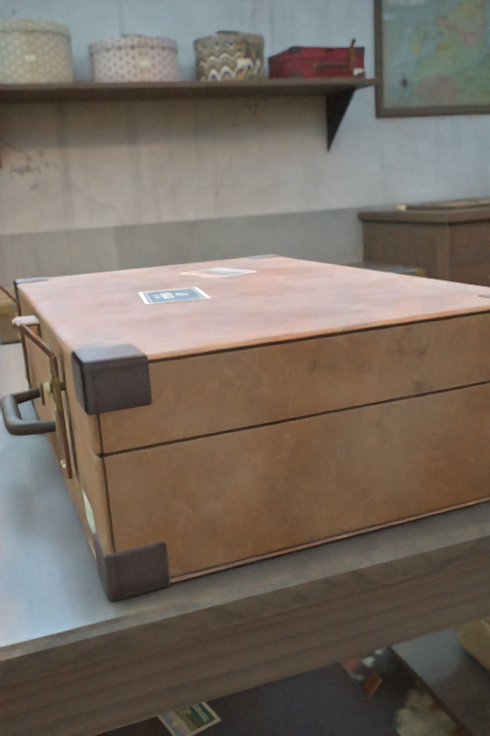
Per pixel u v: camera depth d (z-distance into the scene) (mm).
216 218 3178
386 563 505
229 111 3098
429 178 3495
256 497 490
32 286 844
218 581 482
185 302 643
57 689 496
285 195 3264
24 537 564
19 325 504
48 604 468
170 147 3045
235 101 3098
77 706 504
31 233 2930
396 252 3134
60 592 482
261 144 3176
